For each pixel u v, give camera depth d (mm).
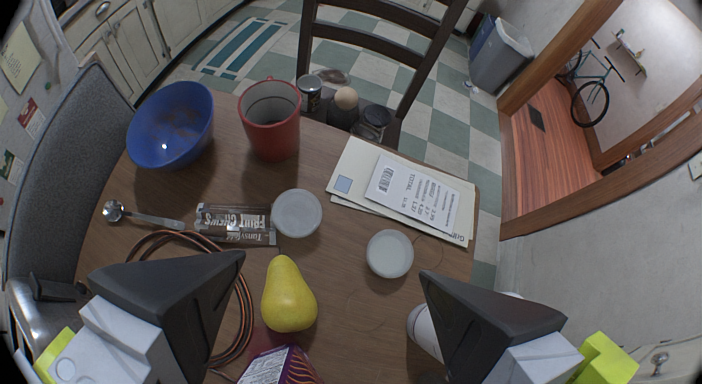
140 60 847
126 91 844
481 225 1261
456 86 1688
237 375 220
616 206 553
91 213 230
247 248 289
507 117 1709
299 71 725
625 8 1062
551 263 823
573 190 1644
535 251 953
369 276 312
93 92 185
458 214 371
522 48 1253
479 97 1713
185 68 1236
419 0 1793
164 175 293
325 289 293
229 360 221
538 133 1777
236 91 1245
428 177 377
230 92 1234
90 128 200
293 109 322
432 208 360
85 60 151
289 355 201
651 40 800
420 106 1496
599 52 1824
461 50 1965
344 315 285
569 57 1029
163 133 302
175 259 58
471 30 2115
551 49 1084
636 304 325
